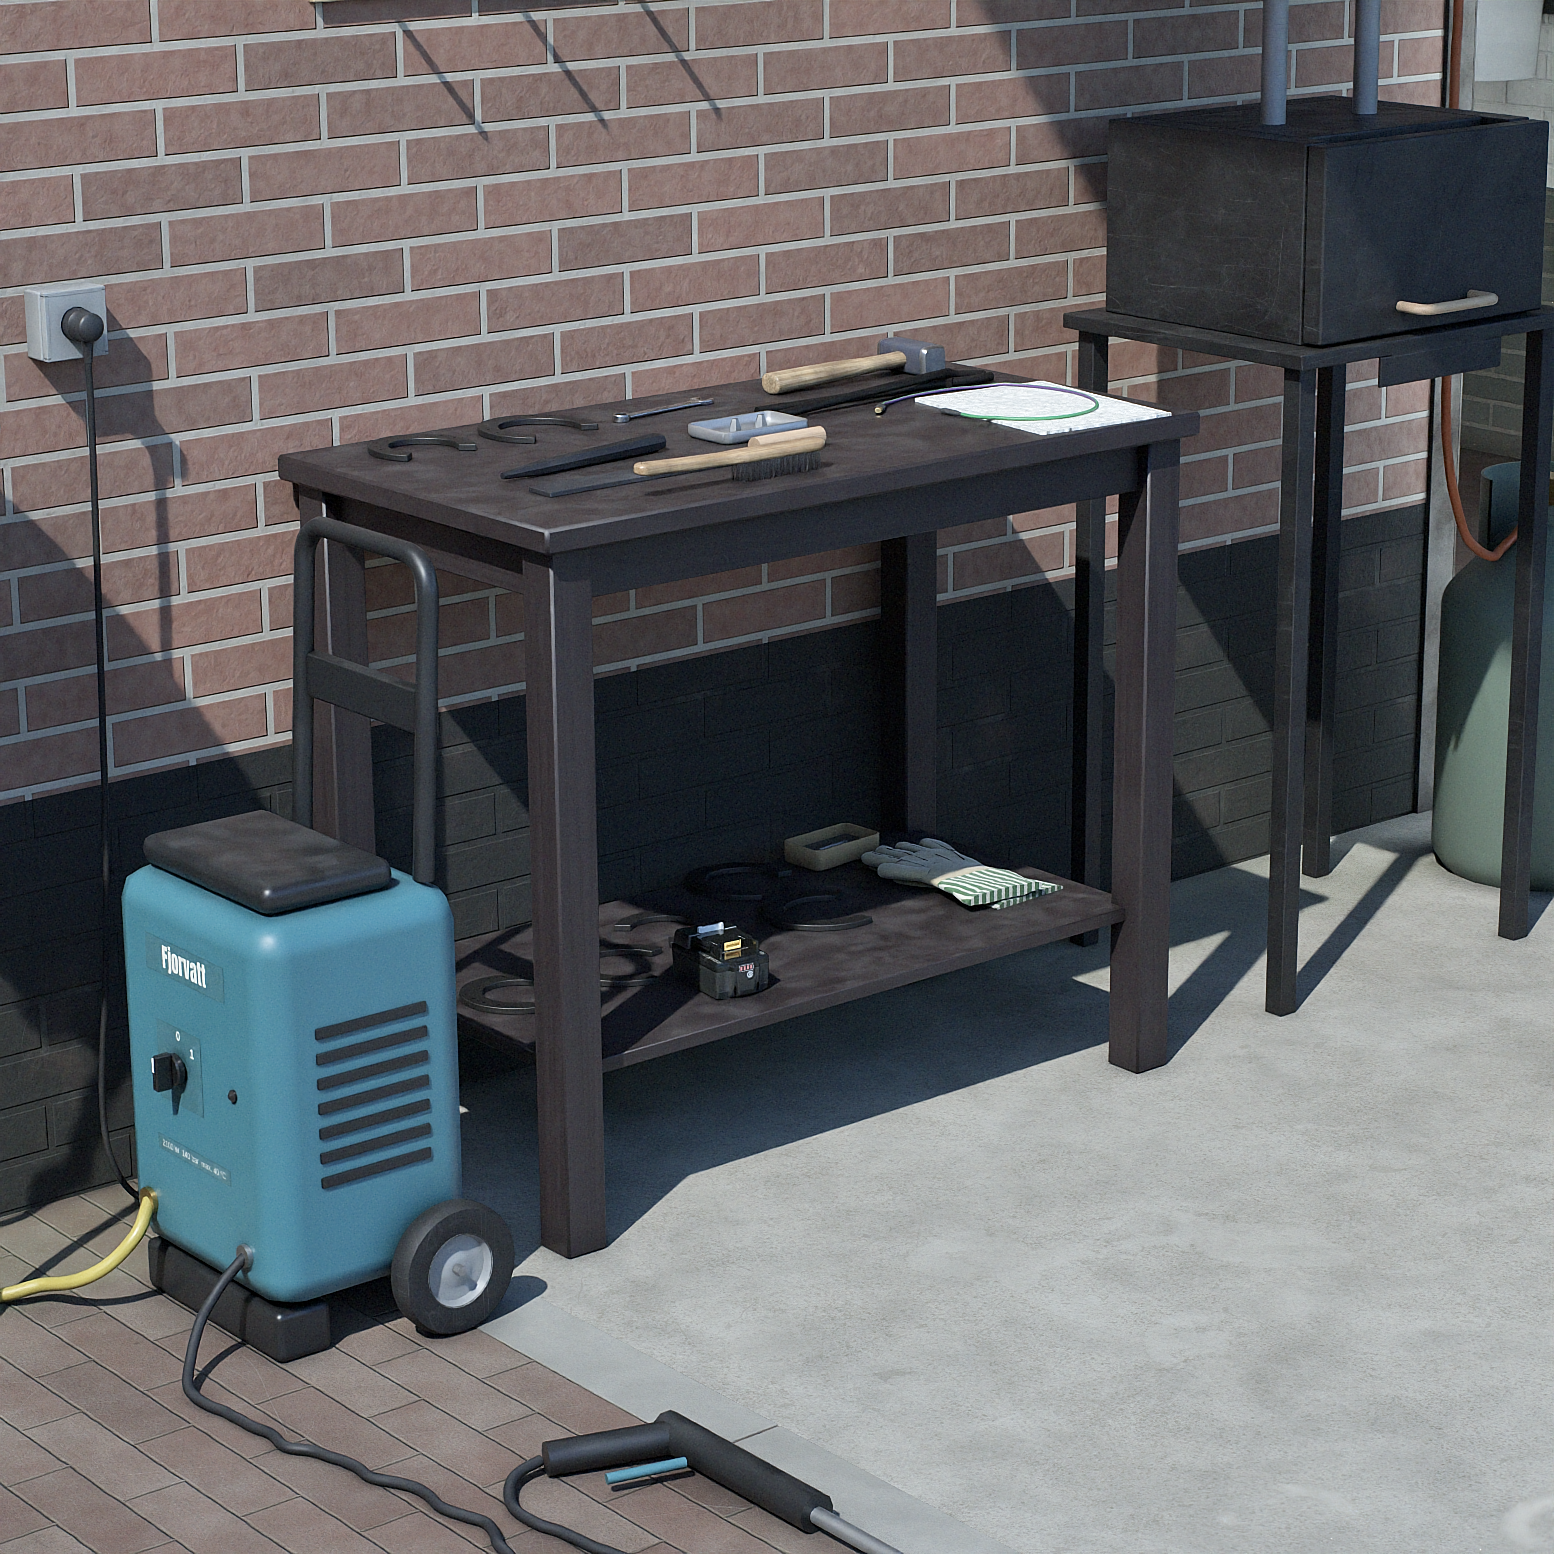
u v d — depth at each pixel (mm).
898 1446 3894
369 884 4036
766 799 5116
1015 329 5222
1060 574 5380
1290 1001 5113
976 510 4531
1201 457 5513
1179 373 5446
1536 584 5257
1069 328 5152
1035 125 5164
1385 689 5889
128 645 4427
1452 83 5243
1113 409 4688
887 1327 4172
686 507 4201
